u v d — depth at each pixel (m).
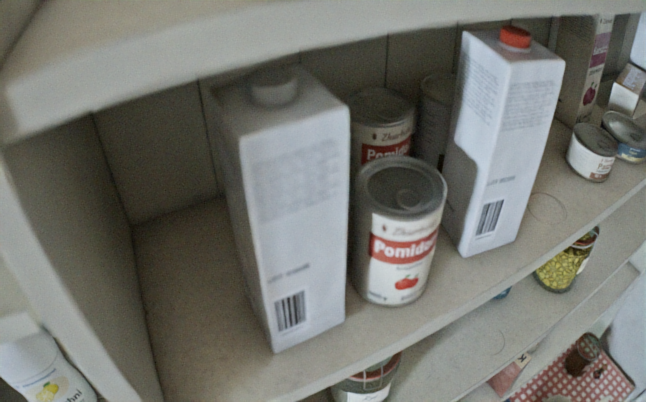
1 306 0.211
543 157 0.549
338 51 0.472
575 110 0.585
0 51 0.139
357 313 0.380
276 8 0.152
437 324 0.376
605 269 0.734
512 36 0.310
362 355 0.348
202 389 0.326
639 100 0.681
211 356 0.350
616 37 0.724
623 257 0.751
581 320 0.958
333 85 0.495
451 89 0.473
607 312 1.209
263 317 0.337
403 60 0.519
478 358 0.628
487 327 0.670
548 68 0.306
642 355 1.114
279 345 0.345
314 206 0.274
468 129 0.369
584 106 0.587
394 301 0.377
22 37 0.161
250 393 0.324
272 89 0.239
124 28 0.142
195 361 0.346
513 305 0.698
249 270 0.319
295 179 0.254
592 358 1.123
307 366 0.342
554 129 0.604
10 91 0.120
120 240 0.377
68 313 0.178
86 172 0.296
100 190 0.340
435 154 0.485
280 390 0.326
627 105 0.608
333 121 0.245
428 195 0.337
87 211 0.266
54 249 0.170
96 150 0.368
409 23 0.182
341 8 0.164
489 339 0.652
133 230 0.467
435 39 0.522
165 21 0.142
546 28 0.605
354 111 0.437
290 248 0.285
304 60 0.460
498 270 0.408
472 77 0.346
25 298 0.218
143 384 0.265
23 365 0.354
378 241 0.339
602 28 0.502
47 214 0.173
